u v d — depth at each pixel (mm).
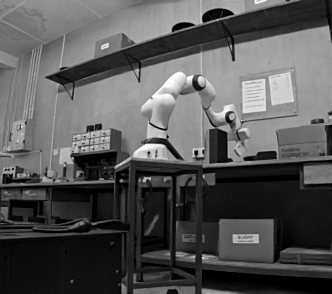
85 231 817
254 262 1927
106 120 3636
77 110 3931
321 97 2464
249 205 2657
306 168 1738
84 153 3361
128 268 1368
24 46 4618
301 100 2547
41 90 4431
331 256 1717
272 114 2649
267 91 2698
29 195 3067
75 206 3711
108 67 3613
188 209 2943
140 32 3574
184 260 2073
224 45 2986
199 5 3204
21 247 634
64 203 3820
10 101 4872
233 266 1894
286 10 2445
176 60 3250
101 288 845
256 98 2740
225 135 2190
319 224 2347
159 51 3240
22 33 4236
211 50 3052
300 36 2613
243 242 1979
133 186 1429
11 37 4322
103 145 3230
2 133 4860
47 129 4208
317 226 2353
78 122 3887
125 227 993
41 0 3518
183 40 3010
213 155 2091
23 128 4269
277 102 2639
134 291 1954
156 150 1621
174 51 3280
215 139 2097
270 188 2586
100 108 3717
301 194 2451
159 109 1645
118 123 3533
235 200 2726
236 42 2924
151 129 1669
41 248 681
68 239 756
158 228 3079
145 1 3617
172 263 1823
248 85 2795
